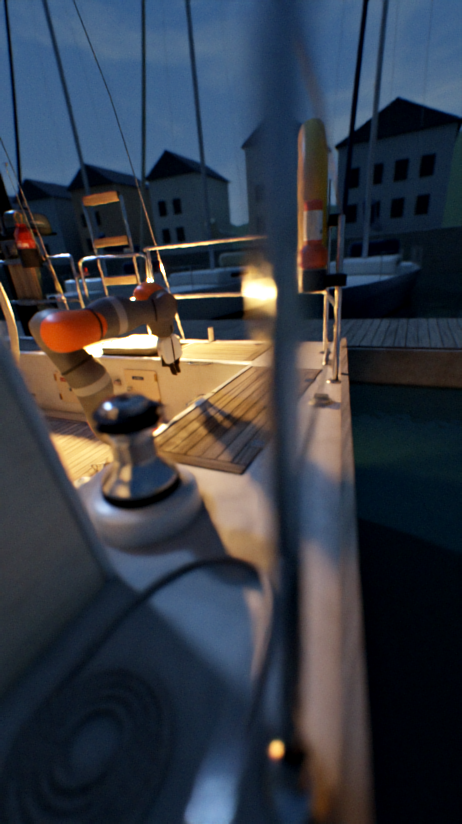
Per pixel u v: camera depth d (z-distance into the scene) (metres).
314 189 1.243
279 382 0.188
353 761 0.359
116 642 0.525
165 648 0.511
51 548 0.540
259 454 1.005
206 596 0.584
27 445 0.519
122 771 0.387
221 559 0.643
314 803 0.356
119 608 0.576
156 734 0.412
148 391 2.229
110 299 1.237
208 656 0.496
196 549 0.681
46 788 0.379
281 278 0.167
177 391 2.147
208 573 0.627
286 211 0.156
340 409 1.231
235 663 0.485
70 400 2.564
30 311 6.318
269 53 0.136
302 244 0.164
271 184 0.152
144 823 0.359
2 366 0.500
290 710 0.307
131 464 0.713
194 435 1.130
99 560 0.613
